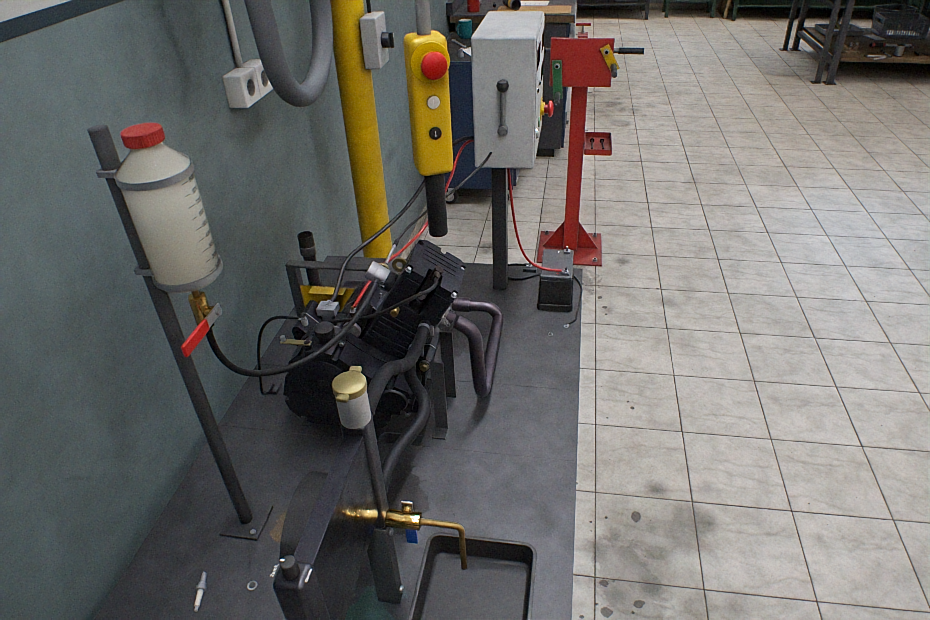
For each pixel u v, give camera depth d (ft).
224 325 5.060
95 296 3.621
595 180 12.896
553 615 3.517
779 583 5.718
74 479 3.533
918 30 18.518
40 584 3.315
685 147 14.136
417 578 3.737
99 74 3.526
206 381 4.847
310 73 5.218
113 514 3.873
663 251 10.540
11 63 2.948
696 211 11.643
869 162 13.155
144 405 4.122
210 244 2.861
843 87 17.290
